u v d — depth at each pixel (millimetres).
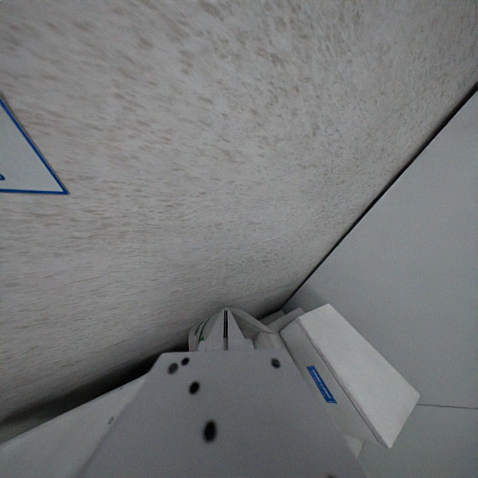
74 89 111
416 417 470
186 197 208
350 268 604
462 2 192
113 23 101
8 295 193
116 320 335
